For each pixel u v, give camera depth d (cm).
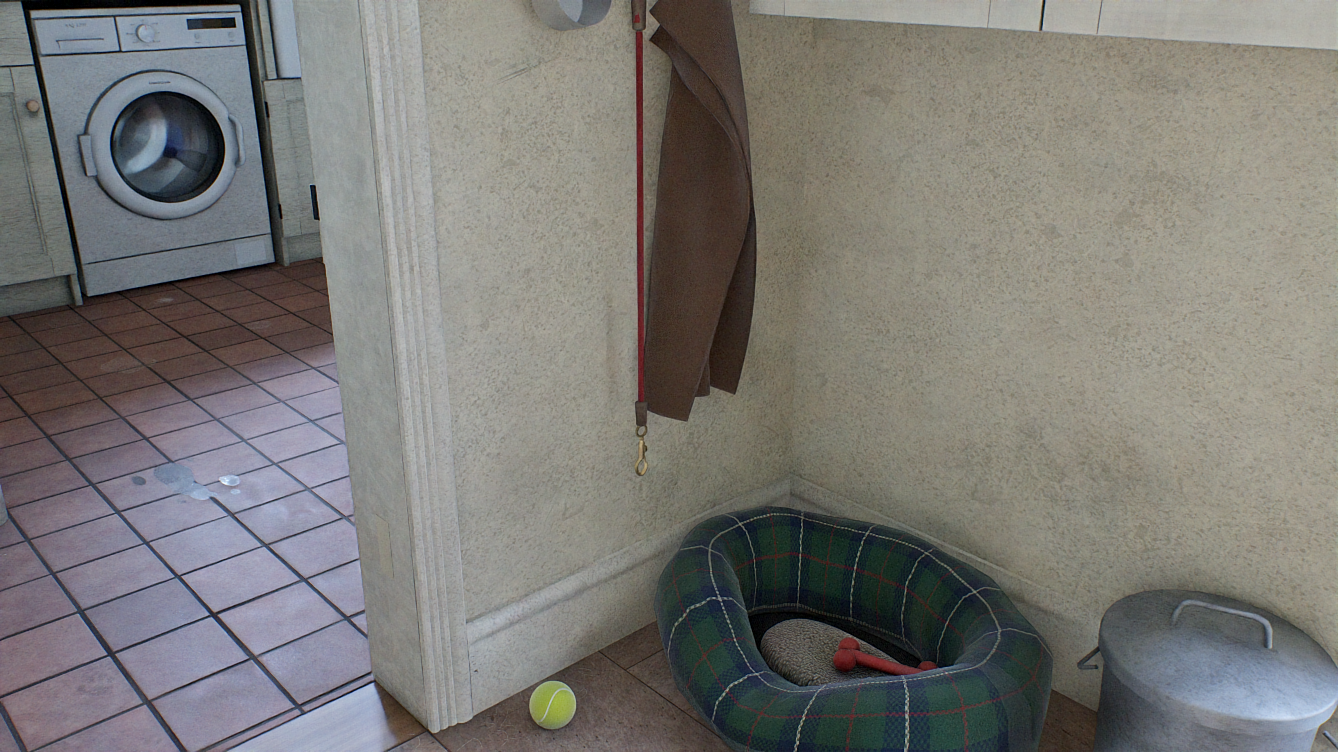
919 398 171.0
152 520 210.5
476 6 128.4
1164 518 145.7
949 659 156.1
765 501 191.5
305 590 188.0
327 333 310.8
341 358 145.1
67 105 318.2
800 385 189.5
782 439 192.6
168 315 325.2
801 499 194.2
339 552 199.6
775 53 164.6
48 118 318.8
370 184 126.9
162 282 350.4
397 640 154.8
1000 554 166.9
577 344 153.7
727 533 171.4
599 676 166.2
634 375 163.2
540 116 138.8
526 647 161.2
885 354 173.8
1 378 278.0
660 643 174.1
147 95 328.9
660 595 164.0
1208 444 138.8
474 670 155.3
